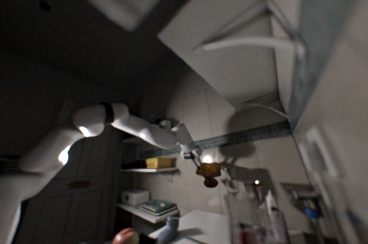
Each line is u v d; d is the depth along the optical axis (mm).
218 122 806
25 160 329
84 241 1306
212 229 459
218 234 422
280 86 421
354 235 177
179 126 589
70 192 1342
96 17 1116
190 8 213
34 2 950
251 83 447
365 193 119
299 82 214
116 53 1526
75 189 1386
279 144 553
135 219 1121
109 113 427
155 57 1646
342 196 181
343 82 102
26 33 1171
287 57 229
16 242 958
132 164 1112
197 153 590
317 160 188
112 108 445
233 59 335
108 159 1791
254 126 649
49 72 1586
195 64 347
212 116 849
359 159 113
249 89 485
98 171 1649
